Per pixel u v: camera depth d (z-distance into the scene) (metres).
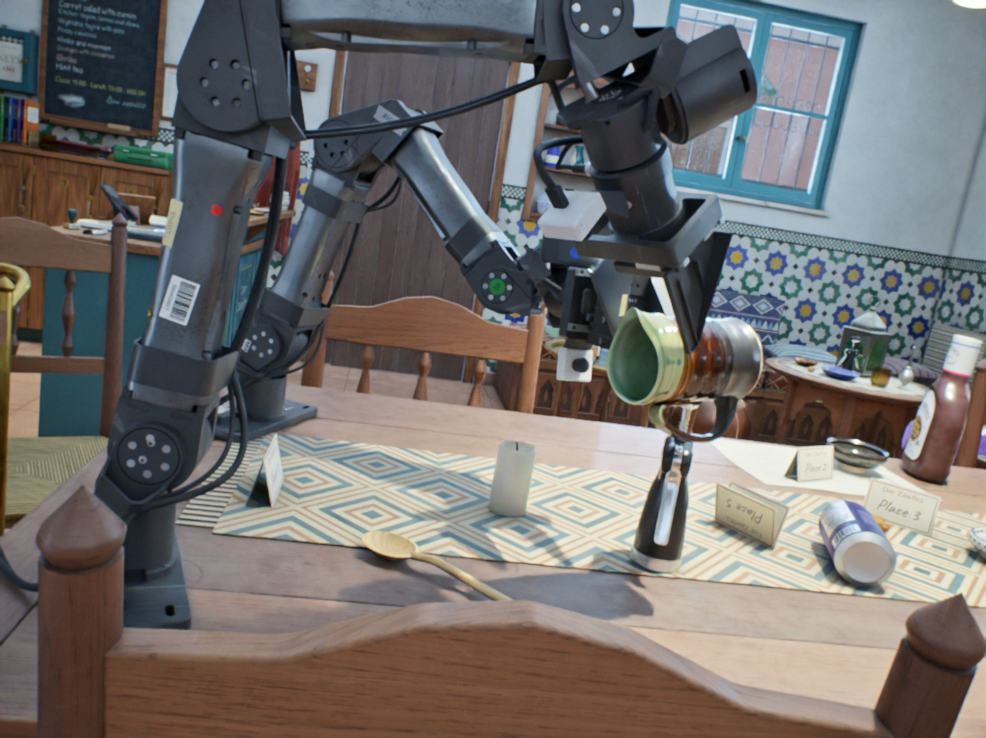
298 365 4.655
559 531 0.854
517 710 0.355
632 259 0.627
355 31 0.543
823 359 4.483
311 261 0.979
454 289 4.772
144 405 0.575
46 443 1.668
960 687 0.354
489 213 4.683
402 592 0.675
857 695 0.626
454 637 0.342
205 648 0.345
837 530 0.859
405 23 0.542
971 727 0.607
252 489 0.822
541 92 4.583
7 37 4.145
